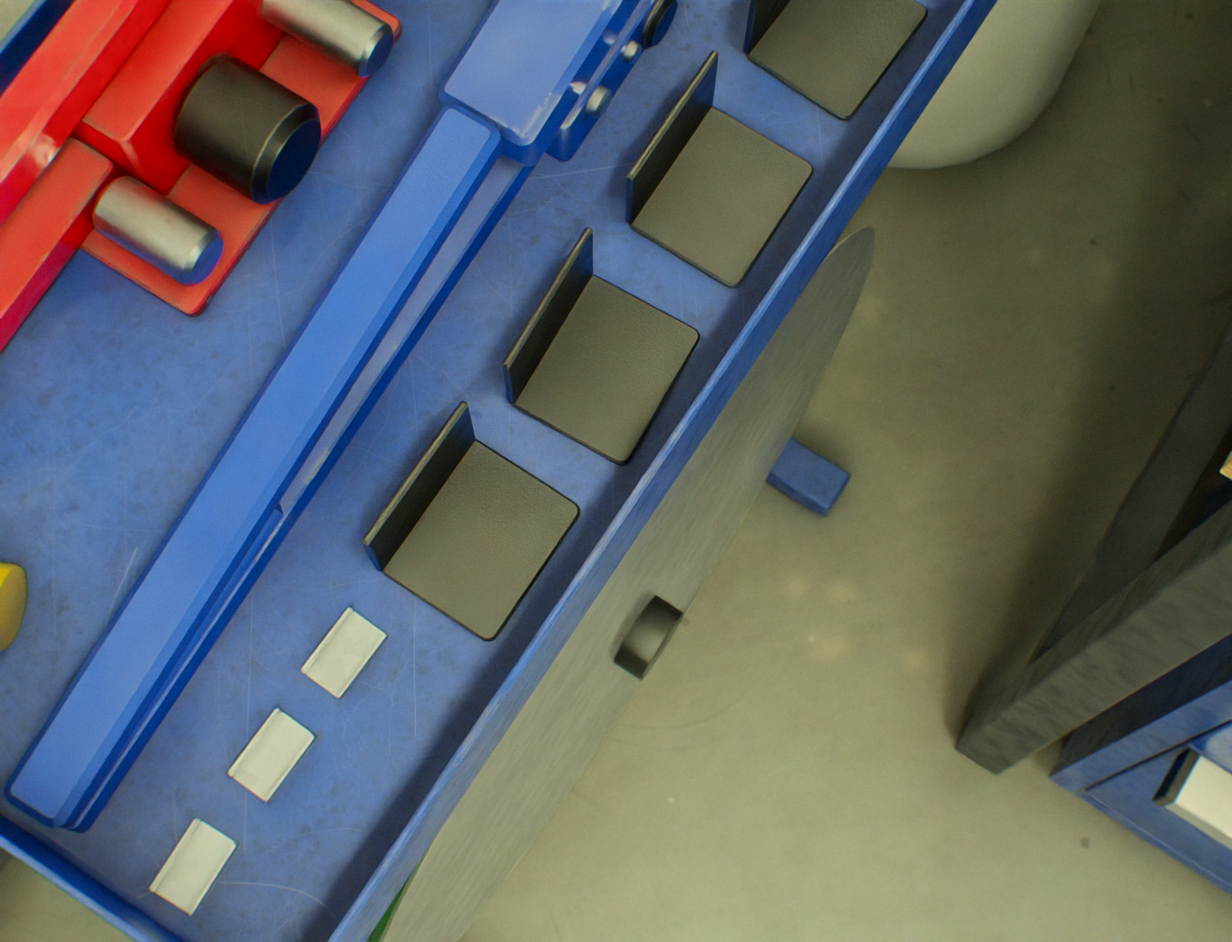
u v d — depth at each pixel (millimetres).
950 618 1500
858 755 1468
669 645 1486
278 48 717
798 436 1537
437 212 650
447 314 701
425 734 658
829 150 725
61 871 602
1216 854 1332
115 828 646
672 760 1461
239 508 632
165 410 687
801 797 1457
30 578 668
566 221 713
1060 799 1464
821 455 1533
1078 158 1614
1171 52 1645
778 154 721
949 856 1449
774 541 1512
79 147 681
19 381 688
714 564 1378
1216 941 1439
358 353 643
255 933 638
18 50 672
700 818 1450
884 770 1465
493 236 710
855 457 1534
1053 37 1436
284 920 640
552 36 670
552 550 675
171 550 630
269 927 639
